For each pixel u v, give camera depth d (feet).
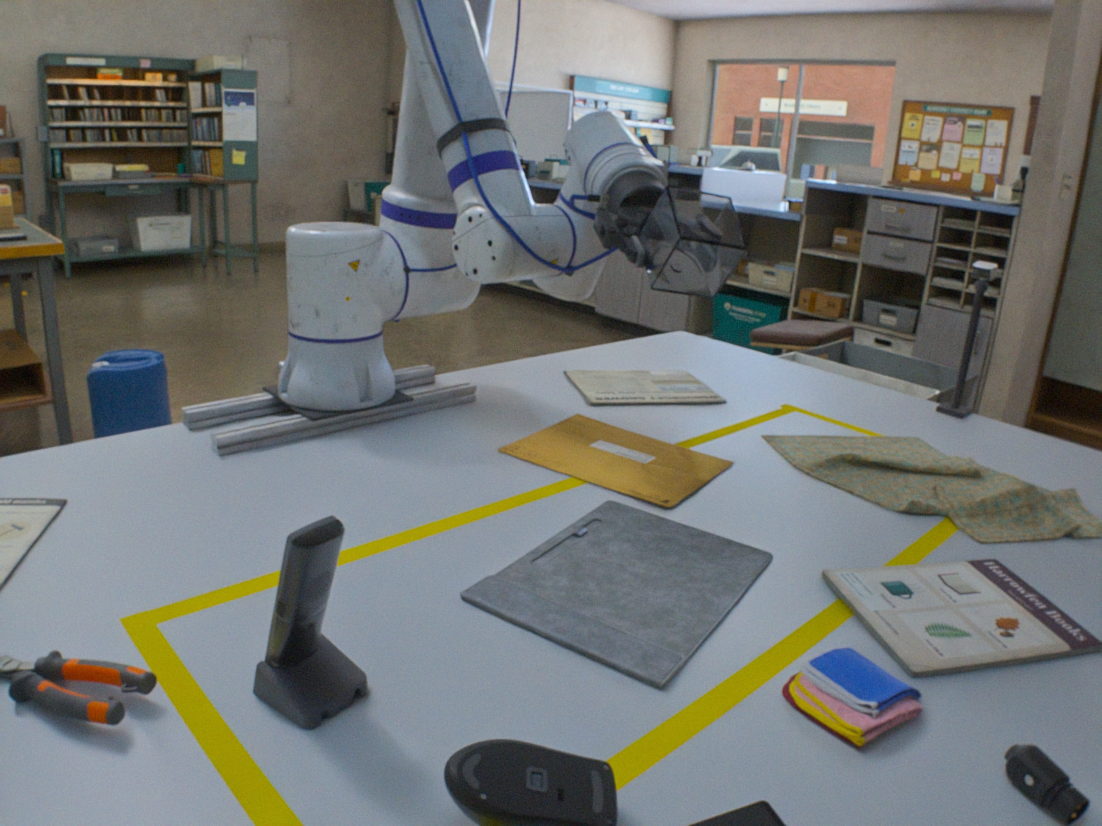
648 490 3.639
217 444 3.727
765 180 15.870
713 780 1.962
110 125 19.937
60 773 1.785
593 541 3.146
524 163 19.517
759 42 32.001
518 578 2.843
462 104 3.213
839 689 2.240
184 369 12.581
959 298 12.424
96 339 14.019
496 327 16.670
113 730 1.955
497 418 4.506
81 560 2.739
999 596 2.817
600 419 4.599
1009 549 3.278
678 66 35.296
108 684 2.076
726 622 2.672
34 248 7.915
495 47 28.569
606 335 16.603
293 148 24.536
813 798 1.906
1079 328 11.489
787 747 2.087
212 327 15.312
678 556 3.067
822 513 3.549
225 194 20.198
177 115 21.156
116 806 1.716
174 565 2.773
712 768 2.004
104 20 19.618
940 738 2.123
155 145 20.918
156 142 20.912
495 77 28.976
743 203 14.739
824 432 4.624
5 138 17.766
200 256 23.500
